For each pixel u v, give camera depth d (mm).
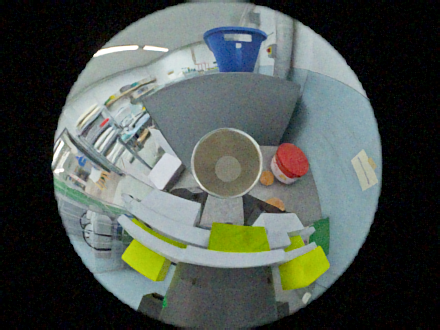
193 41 939
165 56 1289
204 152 127
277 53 178
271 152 400
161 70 1763
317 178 261
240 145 130
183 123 415
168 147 1153
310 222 194
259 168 95
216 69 722
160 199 54
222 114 368
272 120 354
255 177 97
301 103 296
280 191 297
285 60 185
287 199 274
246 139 105
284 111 295
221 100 308
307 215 214
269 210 68
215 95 290
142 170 1633
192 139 516
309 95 212
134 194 1325
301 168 240
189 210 53
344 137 95
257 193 310
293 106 257
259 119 365
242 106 323
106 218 295
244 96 282
